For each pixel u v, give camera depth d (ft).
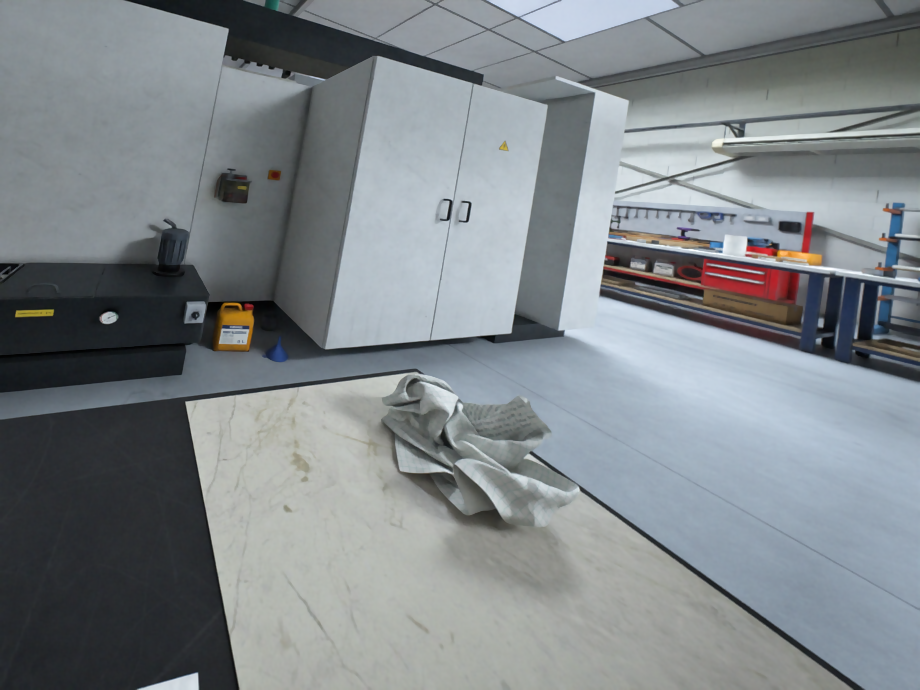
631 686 0.482
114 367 4.030
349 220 4.750
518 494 0.699
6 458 0.744
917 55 11.300
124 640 0.476
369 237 4.882
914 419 5.184
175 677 0.446
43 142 5.099
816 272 7.852
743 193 14.037
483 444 0.849
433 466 0.815
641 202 16.365
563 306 6.569
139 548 0.594
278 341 5.063
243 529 0.643
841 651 2.117
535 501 0.693
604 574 0.631
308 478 0.772
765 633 0.564
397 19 16.091
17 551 0.570
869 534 3.007
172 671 0.451
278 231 6.528
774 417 4.810
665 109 16.636
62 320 3.846
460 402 0.969
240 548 0.609
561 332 7.122
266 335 5.708
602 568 0.641
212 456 0.805
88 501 0.667
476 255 5.675
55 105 5.136
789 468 3.767
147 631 0.488
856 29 11.749
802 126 13.053
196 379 4.253
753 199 13.783
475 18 15.002
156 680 0.441
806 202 12.683
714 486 3.381
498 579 0.603
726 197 14.329
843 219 11.960
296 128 6.583
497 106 5.722
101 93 5.353
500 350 6.108
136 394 3.845
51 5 5.071
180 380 4.197
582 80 18.986
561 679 0.482
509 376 5.184
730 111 14.748
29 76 5.005
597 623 0.553
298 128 6.599
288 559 0.599
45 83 5.080
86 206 5.337
